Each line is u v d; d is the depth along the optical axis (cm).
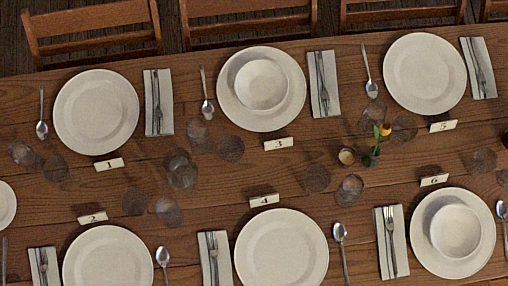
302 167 208.8
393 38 219.2
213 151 210.3
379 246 201.5
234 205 206.0
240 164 209.1
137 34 229.2
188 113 213.0
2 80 216.0
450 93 212.6
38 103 214.0
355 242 203.1
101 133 210.4
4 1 306.5
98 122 211.2
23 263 201.5
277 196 203.5
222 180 207.9
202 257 200.9
